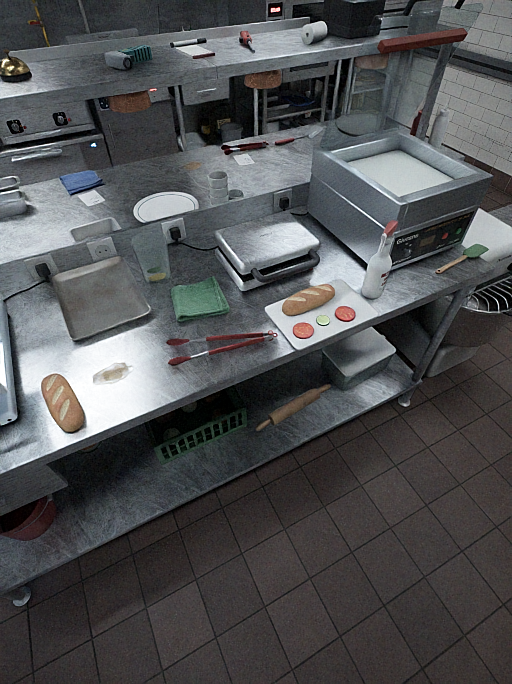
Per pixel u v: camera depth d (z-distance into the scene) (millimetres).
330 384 1837
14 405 925
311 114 4305
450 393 2030
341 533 1582
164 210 1577
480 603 1417
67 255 1277
